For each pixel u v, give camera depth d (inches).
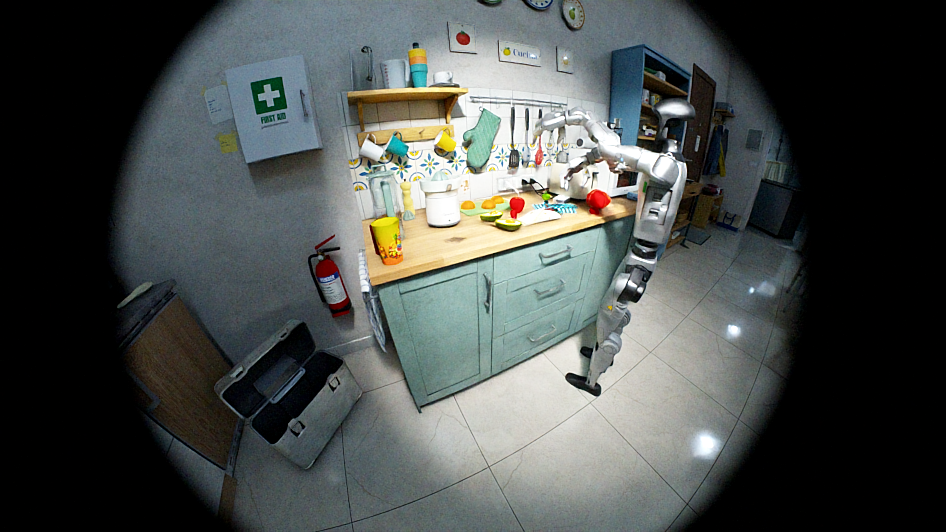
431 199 34.19
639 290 28.23
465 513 25.94
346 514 25.24
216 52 22.07
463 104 42.04
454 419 39.91
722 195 107.86
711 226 113.96
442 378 38.15
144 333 19.87
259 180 33.45
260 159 28.55
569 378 44.25
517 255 32.71
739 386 33.02
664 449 28.44
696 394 35.13
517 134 49.37
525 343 44.15
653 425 32.65
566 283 41.40
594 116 26.27
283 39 25.85
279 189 35.54
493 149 48.63
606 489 25.81
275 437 31.20
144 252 27.17
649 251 29.00
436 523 24.83
